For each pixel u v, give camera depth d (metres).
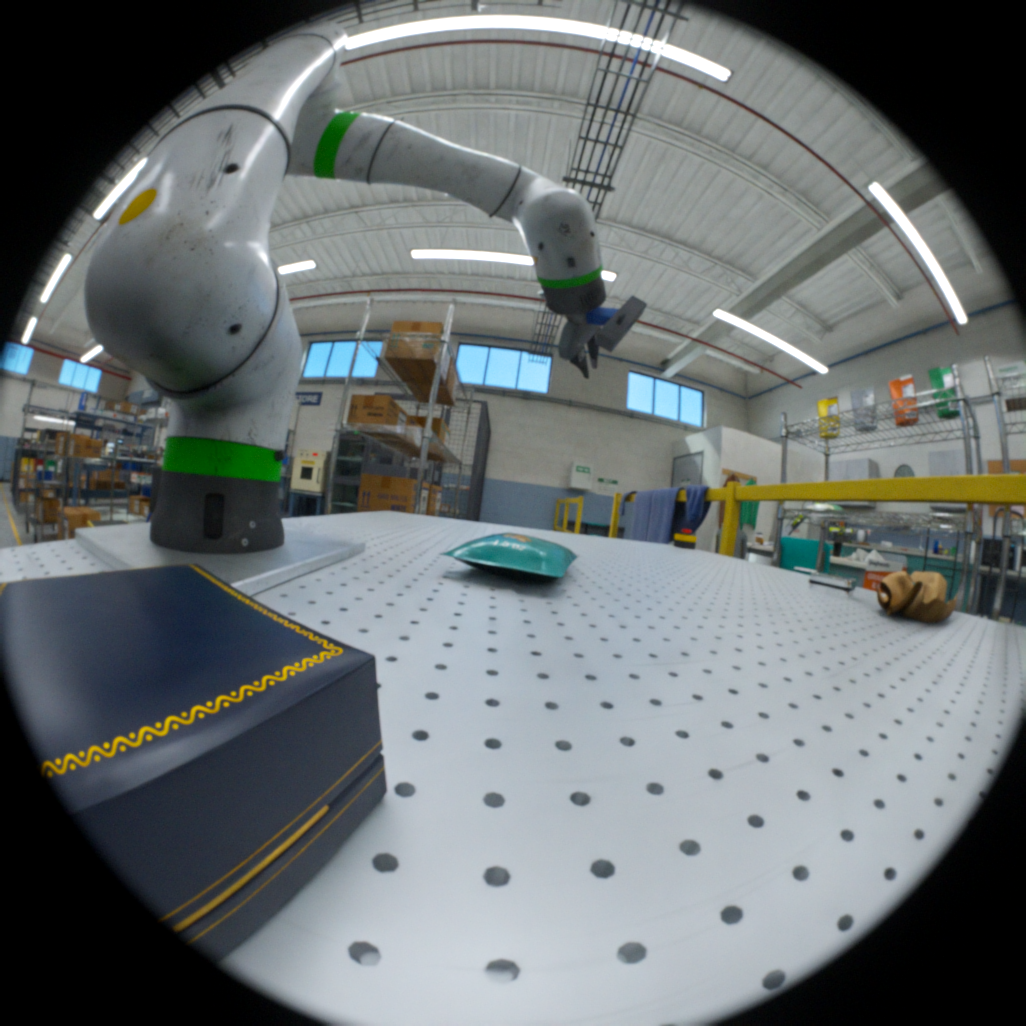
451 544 0.549
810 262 1.640
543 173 2.166
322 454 4.548
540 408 5.389
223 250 0.071
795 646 0.180
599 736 0.099
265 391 0.207
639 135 1.216
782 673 0.140
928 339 1.251
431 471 3.708
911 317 1.415
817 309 2.876
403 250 3.594
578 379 5.409
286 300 0.166
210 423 0.175
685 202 2.159
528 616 0.231
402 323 1.536
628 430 5.504
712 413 5.605
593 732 0.101
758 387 5.250
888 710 0.070
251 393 0.189
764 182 1.385
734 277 3.116
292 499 4.534
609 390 5.452
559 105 1.211
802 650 0.170
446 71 0.762
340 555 0.301
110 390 3.730
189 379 0.119
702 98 0.700
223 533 0.190
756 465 4.110
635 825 0.056
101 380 3.204
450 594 0.259
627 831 0.054
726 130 0.961
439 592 0.260
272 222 2.364
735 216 2.063
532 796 0.068
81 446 0.592
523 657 0.162
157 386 0.116
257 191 0.069
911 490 0.372
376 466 3.692
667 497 1.686
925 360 1.418
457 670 0.138
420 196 2.555
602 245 2.839
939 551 1.383
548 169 2.108
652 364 5.485
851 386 2.909
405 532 0.622
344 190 2.211
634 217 2.619
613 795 0.069
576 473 5.304
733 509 1.143
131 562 0.107
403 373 1.775
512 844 0.051
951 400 0.250
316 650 0.051
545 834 0.054
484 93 1.095
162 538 0.154
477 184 0.296
